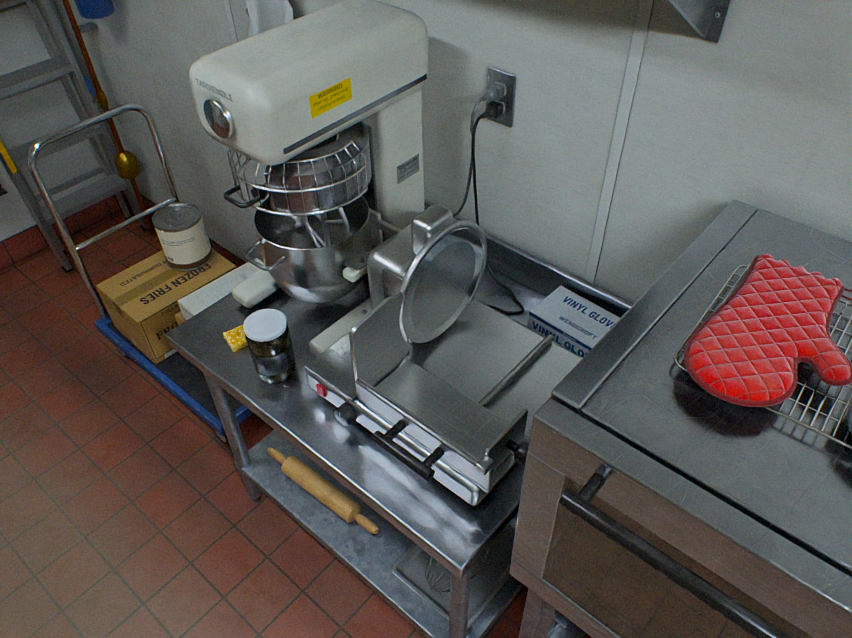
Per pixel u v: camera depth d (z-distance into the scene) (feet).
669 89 3.915
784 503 2.513
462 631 4.917
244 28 6.289
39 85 8.731
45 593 6.332
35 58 8.779
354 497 6.243
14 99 8.810
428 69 4.595
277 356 4.636
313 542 6.643
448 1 4.604
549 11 4.148
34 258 9.842
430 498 4.181
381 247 4.375
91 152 9.895
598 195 4.653
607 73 4.116
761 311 3.019
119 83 8.676
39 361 8.406
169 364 7.587
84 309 9.062
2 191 8.599
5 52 8.494
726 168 3.947
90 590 6.344
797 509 2.495
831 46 3.275
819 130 3.510
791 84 3.480
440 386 4.324
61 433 7.624
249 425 7.661
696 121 3.912
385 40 4.179
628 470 2.637
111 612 6.195
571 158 4.634
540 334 4.792
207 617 6.147
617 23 3.907
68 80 9.205
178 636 6.034
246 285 5.367
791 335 2.912
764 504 2.511
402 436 4.183
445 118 5.213
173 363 7.597
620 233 4.705
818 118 3.483
